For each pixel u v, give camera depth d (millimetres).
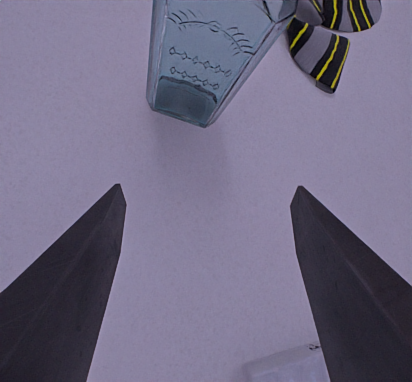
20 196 216
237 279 255
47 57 238
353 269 55
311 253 71
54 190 223
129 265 230
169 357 228
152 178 247
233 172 270
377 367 50
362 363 54
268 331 255
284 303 264
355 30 347
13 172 217
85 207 228
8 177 215
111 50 255
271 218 274
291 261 273
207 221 255
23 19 237
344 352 60
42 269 53
